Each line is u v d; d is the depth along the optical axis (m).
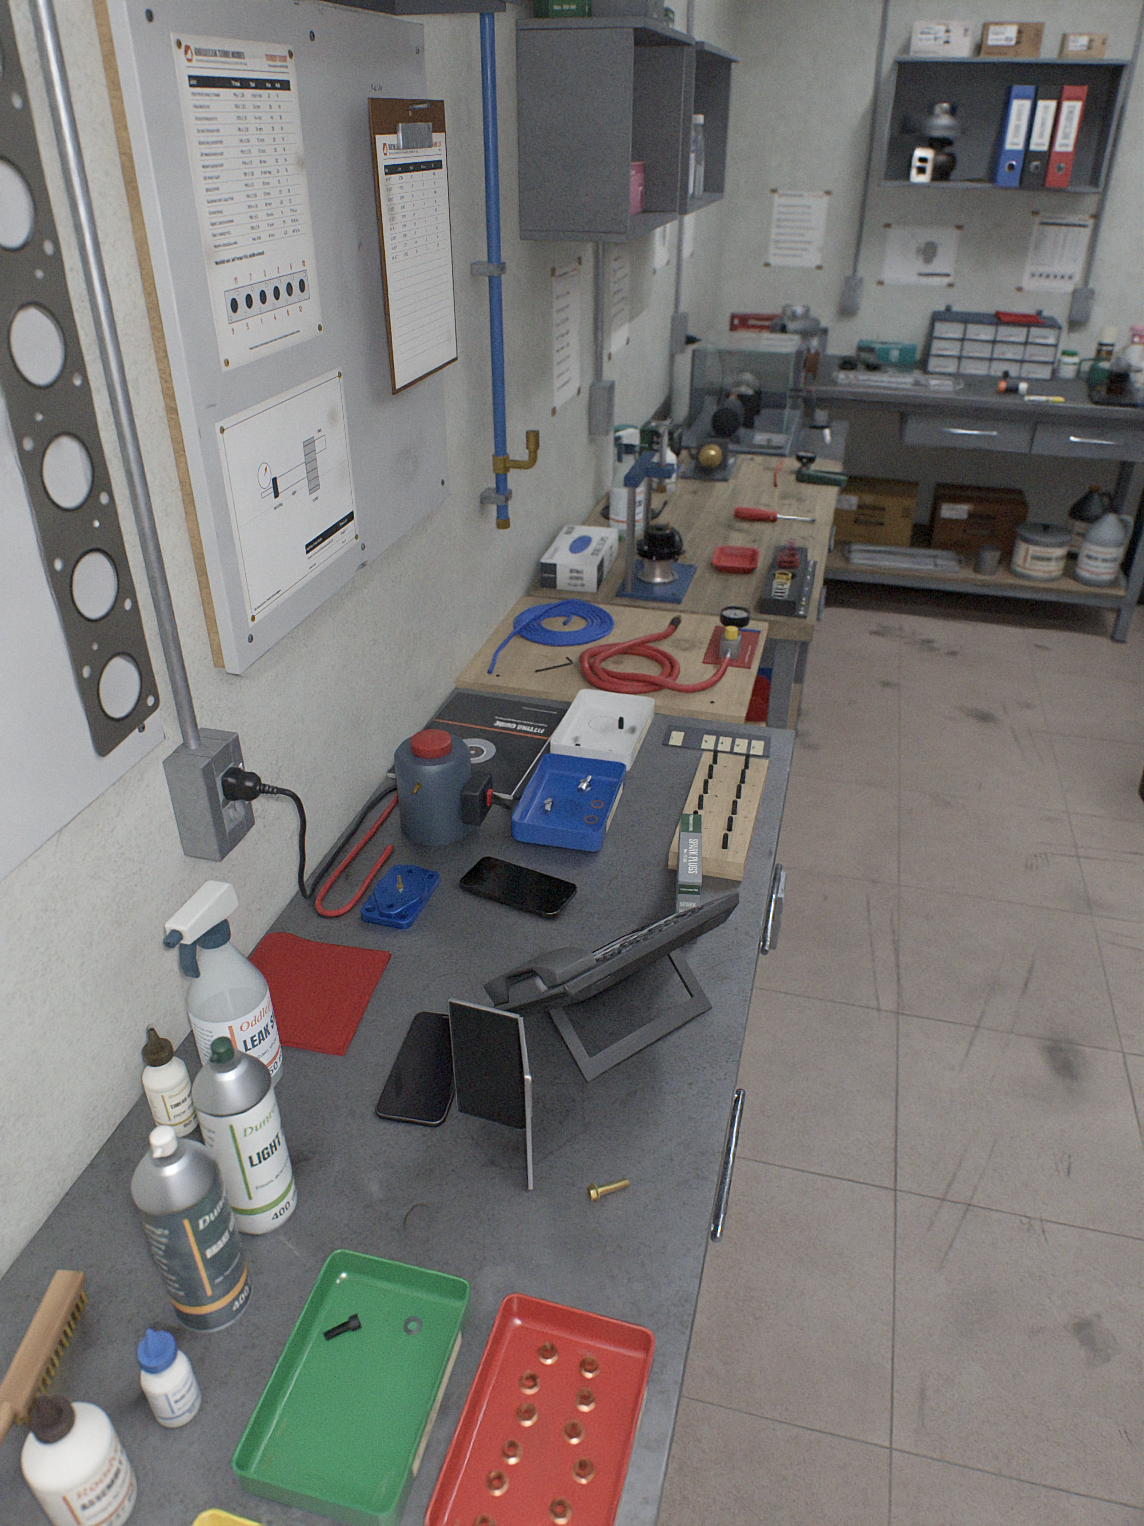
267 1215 0.947
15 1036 0.917
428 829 1.458
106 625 0.845
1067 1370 1.731
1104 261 4.071
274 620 1.181
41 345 0.785
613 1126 1.067
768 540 2.523
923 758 3.401
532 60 1.756
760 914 1.349
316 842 1.449
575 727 1.751
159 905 1.105
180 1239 0.809
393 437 1.417
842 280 4.351
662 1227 0.969
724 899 1.129
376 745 1.604
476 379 1.799
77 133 0.807
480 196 1.697
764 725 3.016
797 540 2.523
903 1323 1.806
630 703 1.785
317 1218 0.976
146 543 0.976
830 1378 1.726
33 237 0.710
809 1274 1.885
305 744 1.378
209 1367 0.856
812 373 4.090
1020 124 3.672
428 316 1.380
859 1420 1.668
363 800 1.585
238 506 1.075
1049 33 3.749
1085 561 4.099
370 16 1.189
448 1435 0.812
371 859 1.448
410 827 1.470
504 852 1.462
